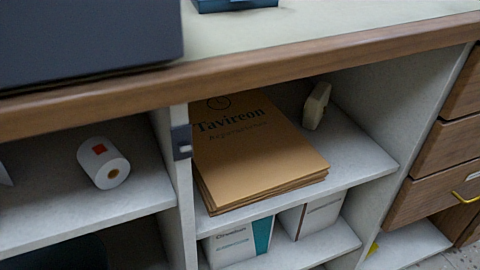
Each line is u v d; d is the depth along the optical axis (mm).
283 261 782
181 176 423
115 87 307
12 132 292
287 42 380
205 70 333
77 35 274
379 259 1055
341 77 762
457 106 544
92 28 275
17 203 447
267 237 754
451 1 493
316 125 716
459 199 747
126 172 472
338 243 821
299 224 776
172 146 383
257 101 756
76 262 876
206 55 353
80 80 313
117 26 282
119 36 288
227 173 591
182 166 414
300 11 451
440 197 756
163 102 333
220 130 678
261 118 710
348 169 643
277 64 359
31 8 251
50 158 511
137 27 289
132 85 311
